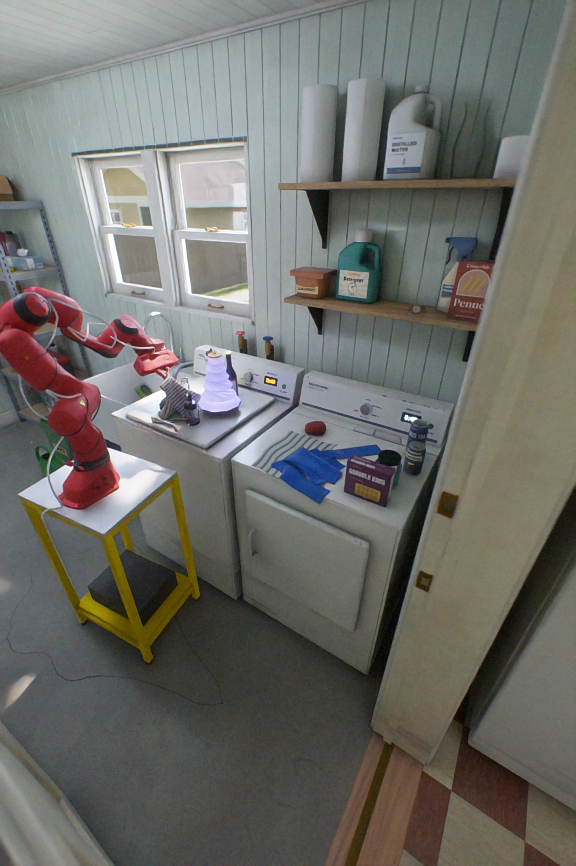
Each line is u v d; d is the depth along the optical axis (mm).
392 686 1283
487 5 1087
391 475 1174
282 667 1686
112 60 1792
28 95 2200
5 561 2178
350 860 1189
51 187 2445
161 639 1793
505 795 1324
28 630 1830
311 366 1967
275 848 1216
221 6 1306
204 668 1682
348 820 1267
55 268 2747
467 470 789
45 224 2610
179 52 1621
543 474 710
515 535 795
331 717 1523
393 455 1294
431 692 1183
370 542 1269
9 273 2513
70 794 1326
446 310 1427
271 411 1806
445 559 908
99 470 1392
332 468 1400
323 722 1509
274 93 1491
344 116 1398
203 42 1545
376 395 1637
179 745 1445
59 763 1399
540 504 738
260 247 1822
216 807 1298
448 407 1524
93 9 1327
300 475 1373
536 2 1037
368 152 1304
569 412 642
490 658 1501
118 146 2013
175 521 1920
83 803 1307
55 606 1938
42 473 2876
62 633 1817
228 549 1756
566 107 492
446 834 1243
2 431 3395
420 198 1382
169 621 1869
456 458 791
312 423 1622
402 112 1175
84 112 2036
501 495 773
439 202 1356
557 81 489
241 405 1807
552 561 1090
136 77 1780
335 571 1384
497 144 1207
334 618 1521
